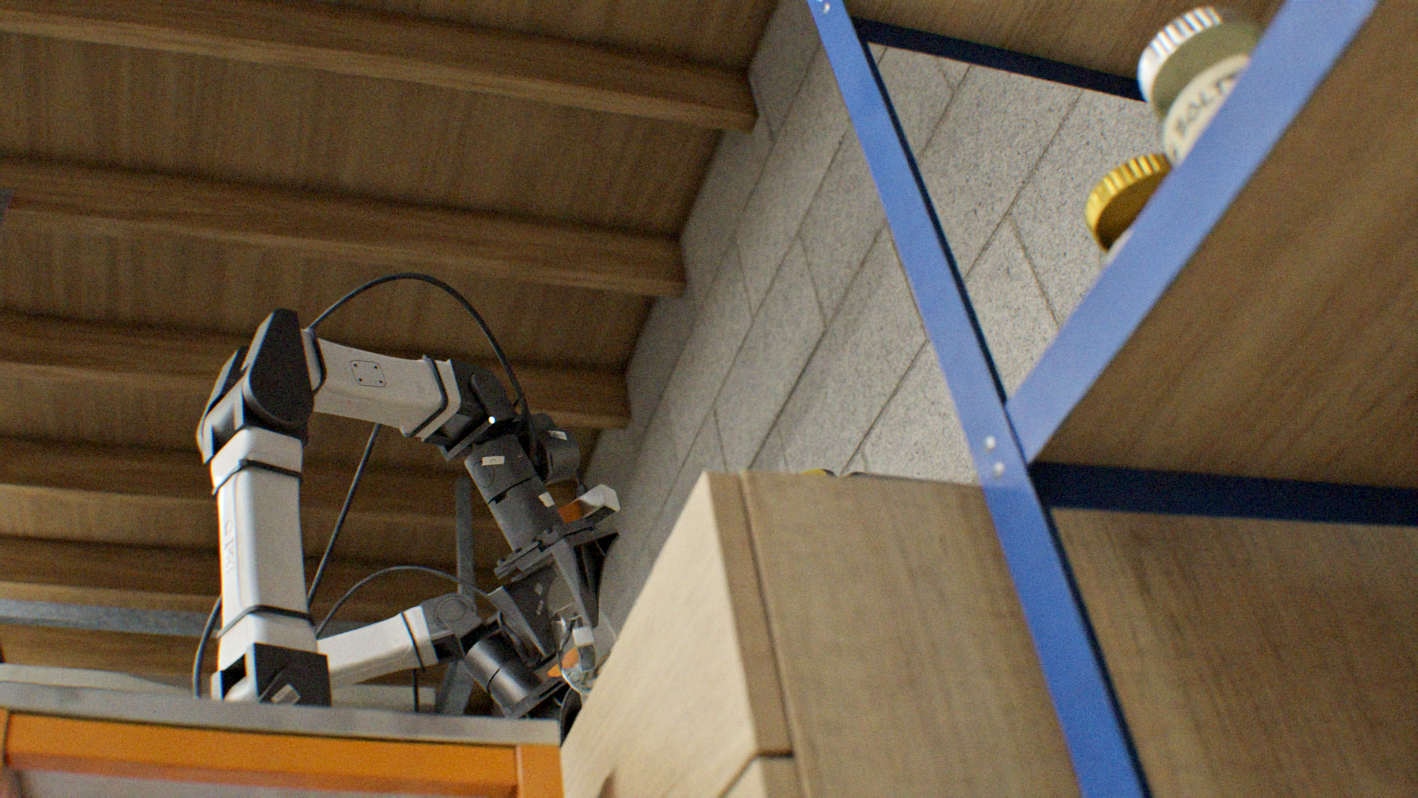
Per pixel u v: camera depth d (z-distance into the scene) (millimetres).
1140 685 607
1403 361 625
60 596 3389
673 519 2546
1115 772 499
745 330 2262
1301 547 714
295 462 1015
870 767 532
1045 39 933
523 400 1249
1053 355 579
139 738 619
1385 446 687
